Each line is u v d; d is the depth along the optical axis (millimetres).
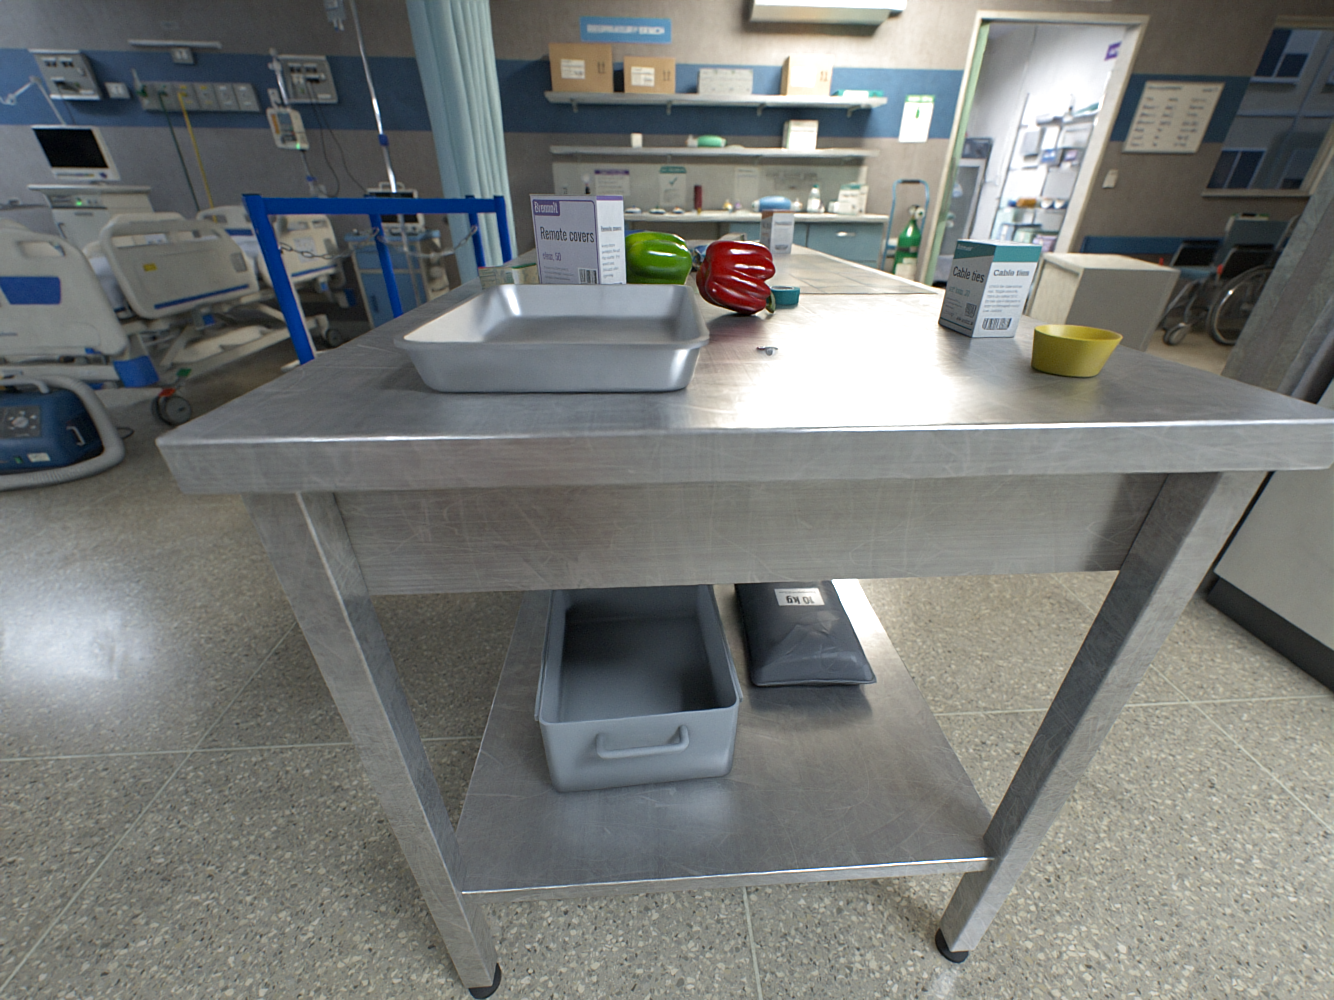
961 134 4233
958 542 489
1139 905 920
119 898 918
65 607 1560
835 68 3934
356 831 1018
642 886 698
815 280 991
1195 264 4606
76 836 1006
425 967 839
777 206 3881
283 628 1491
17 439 2176
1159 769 1140
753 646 992
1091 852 994
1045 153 5010
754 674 949
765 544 477
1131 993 818
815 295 849
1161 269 2303
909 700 947
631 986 821
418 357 395
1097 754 1170
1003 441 374
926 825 758
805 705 936
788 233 1452
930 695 1306
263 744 1177
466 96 2356
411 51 3741
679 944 867
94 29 3585
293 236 3486
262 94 3806
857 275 1060
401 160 4047
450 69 2176
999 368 489
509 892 685
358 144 3982
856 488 454
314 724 1222
